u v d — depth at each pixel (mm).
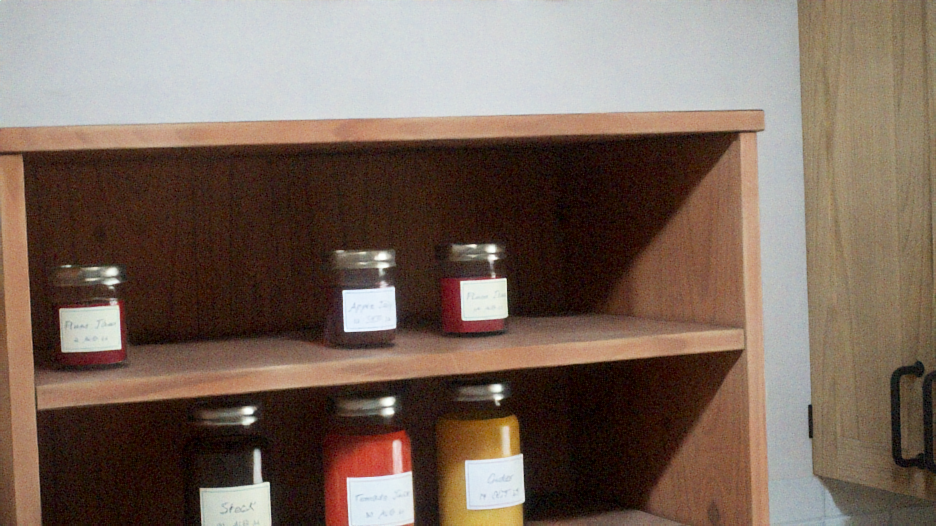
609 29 2182
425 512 2059
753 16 2266
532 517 2000
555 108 2154
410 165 2068
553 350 1711
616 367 2050
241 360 1669
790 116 2292
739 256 1801
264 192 1997
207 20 1976
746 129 1784
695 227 1876
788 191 2293
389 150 1997
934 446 2080
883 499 2359
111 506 1933
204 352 1771
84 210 1915
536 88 2143
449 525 1827
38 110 1902
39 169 1894
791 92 2292
